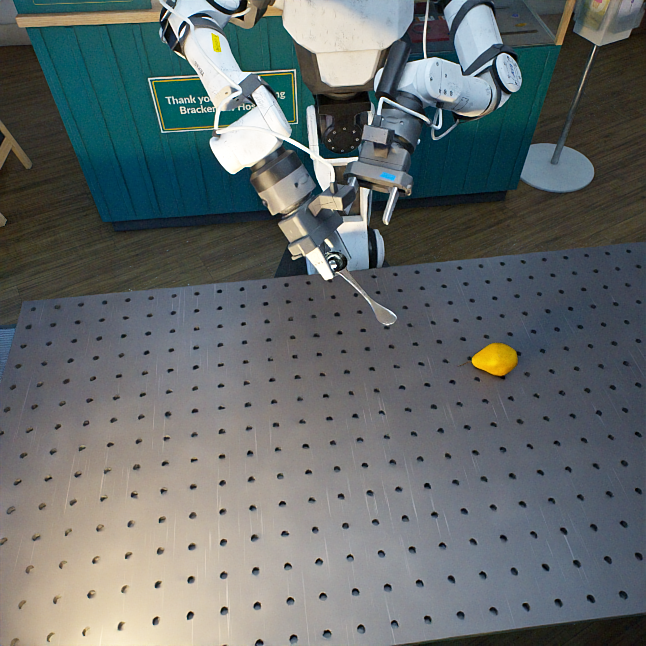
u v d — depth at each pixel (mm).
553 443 1083
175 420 1120
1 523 998
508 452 1071
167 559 956
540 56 2134
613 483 1033
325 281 1351
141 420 1121
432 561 950
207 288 1340
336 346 1230
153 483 1039
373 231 1628
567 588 924
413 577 934
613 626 1563
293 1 1188
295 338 1245
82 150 2208
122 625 907
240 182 2400
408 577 934
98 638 885
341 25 1214
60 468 1060
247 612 904
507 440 1087
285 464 1059
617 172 2812
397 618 897
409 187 991
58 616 905
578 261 1385
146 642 881
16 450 1084
